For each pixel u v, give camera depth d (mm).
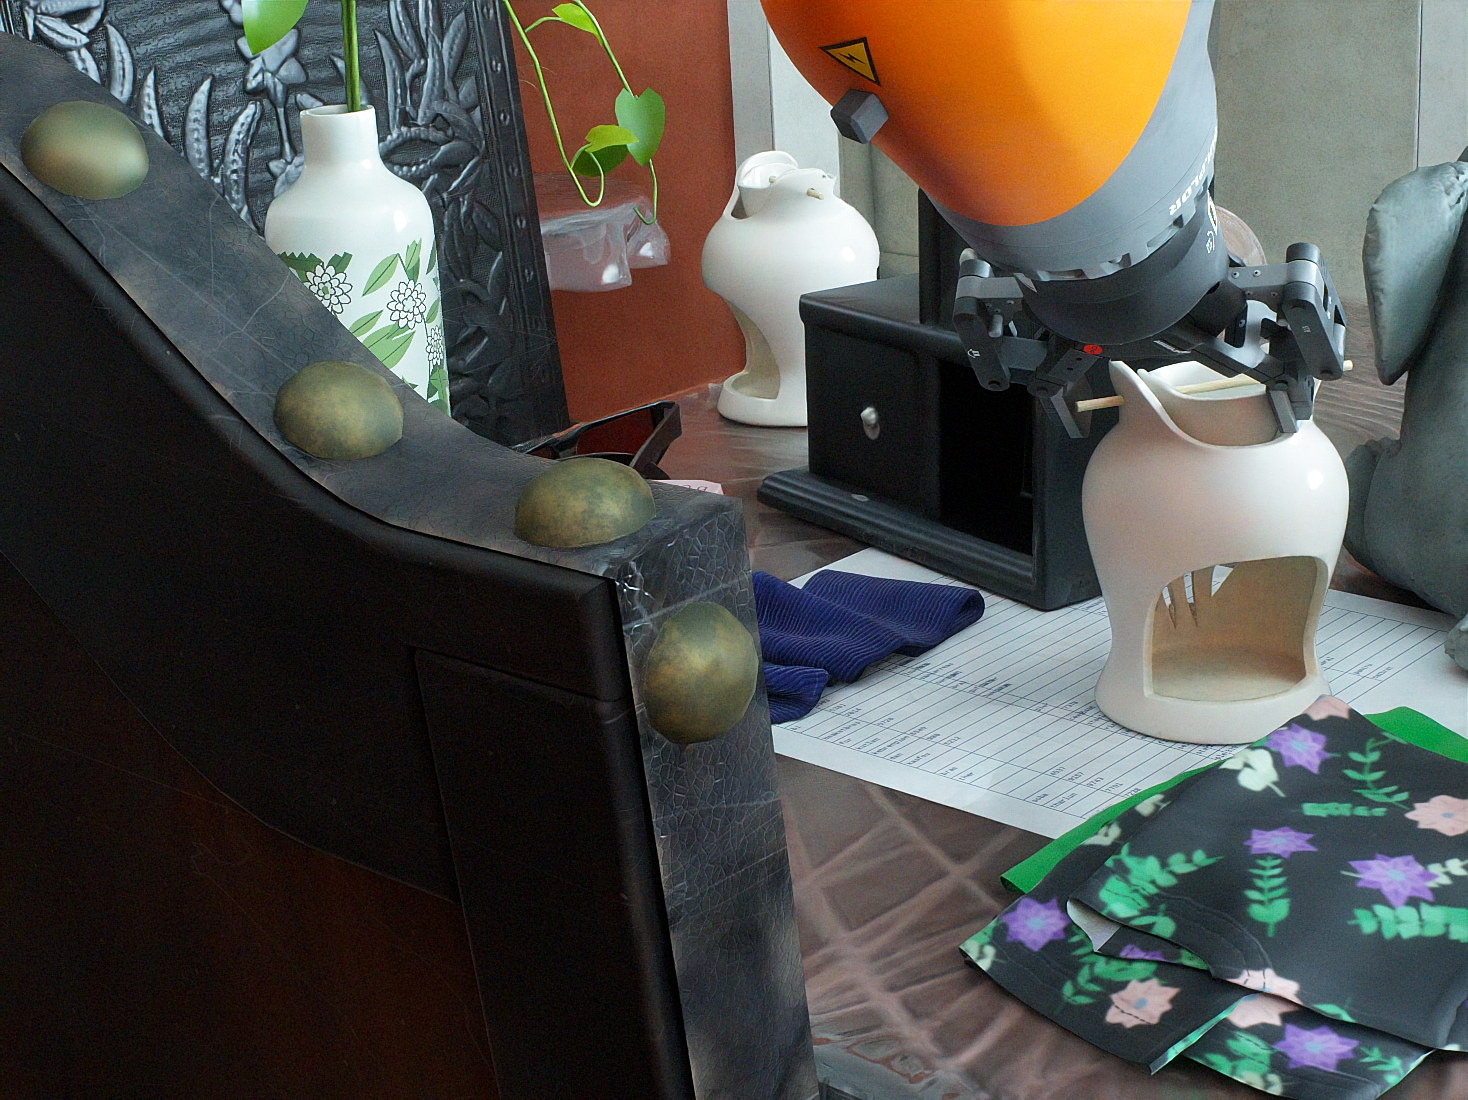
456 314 1739
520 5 3988
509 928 449
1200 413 975
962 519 1227
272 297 473
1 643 572
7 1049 659
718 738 428
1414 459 1086
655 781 417
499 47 1752
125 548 486
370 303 1230
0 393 495
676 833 424
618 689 409
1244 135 4627
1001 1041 787
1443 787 869
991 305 935
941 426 1219
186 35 1558
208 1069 586
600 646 404
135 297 461
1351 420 1426
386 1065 530
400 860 464
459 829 447
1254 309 930
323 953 529
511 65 1763
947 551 1205
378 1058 531
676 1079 439
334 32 1642
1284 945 790
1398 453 1107
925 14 685
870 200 5285
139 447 469
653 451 1334
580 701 410
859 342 1259
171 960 577
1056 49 695
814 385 1296
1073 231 794
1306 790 874
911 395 1233
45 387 483
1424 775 878
